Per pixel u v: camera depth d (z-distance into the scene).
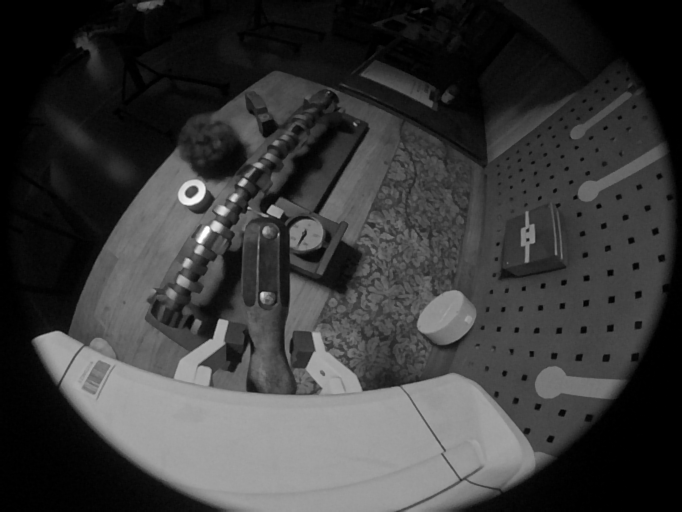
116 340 0.209
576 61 0.197
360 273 0.367
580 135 0.228
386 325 0.342
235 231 0.329
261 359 0.085
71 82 1.191
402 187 0.459
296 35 2.330
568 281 0.191
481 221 0.486
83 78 1.274
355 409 0.056
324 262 0.278
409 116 0.588
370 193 0.434
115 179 1.076
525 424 0.115
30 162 0.734
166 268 0.289
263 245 0.104
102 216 0.963
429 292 0.382
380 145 0.493
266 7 2.851
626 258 0.112
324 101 0.386
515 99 0.556
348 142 0.453
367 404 0.060
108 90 1.316
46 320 0.496
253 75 1.762
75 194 0.918
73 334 0.169
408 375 0.312
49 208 0.666
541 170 0.325
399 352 0.327
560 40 0.185
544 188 0.305
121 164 1.126
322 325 0.320
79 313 0.194
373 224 0.408
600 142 0.181
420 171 0.491
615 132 0.147
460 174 0.528
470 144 0.604
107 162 1.092
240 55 1.884
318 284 0.345
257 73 1.786
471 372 0.262
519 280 0.286
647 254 0.082
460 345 0.329
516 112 0.533
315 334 0.105
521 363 0.192
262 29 2.282
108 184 1.046
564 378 0.118
